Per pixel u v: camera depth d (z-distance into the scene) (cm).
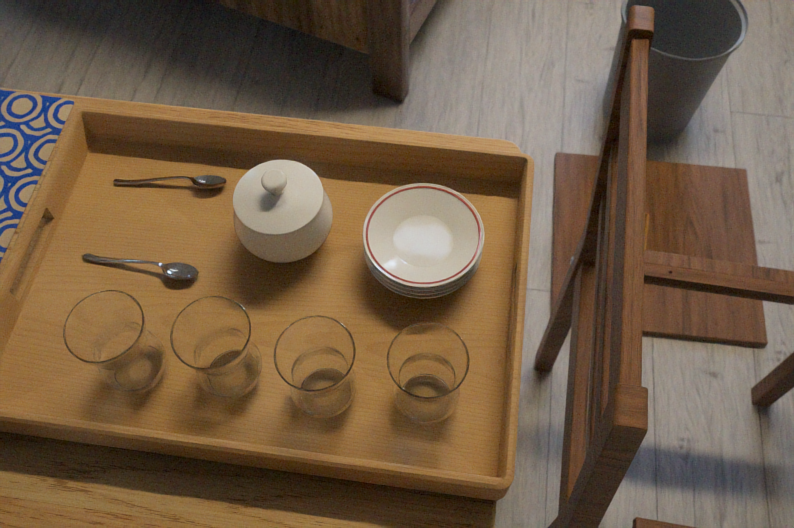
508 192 74.6
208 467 62.3
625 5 154.5
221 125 74.2
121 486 61.6
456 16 192.6
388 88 175.3
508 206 73.8
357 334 67.3
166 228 73.0
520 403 142.4
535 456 137.5
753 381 144.0
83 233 72.9
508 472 57.3
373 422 63.4
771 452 137.3
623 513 132.5
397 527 59.8
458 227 68.9
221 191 75.1
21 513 60.7
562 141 172.6
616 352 58.8
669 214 160.5
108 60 186.7
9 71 185.3
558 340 132.4
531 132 174.0
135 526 60.1
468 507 60.5
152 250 71.8
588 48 186.6
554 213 161.1
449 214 69.5
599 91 179.8
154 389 65.0
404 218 69.8
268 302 69.0
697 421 140.3
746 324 147.8
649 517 132.1
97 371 65.9
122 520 60.3
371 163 75.7
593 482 65.8
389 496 61.0
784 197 164.4
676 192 163.2
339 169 76.2
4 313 66.4
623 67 75.3
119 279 70.3
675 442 138.5
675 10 164.6
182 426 63.4
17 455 63.0
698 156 170.1
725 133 173.2
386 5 153.8
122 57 187.1
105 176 76.1
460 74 183.0
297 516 60.3
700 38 165.9
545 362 141.6
